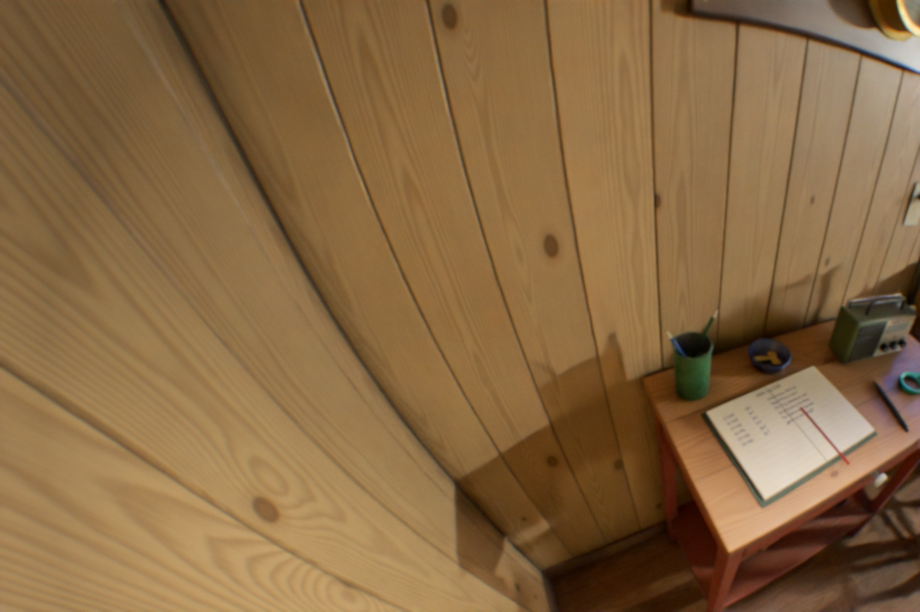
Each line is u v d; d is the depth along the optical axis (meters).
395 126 0.261
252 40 0.123
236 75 0.130
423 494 0.512
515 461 0.719
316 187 0.244
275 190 0.214
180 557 0.097
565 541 1.046
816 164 0.570
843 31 0.384
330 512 0.272
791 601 1.159
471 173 0.347
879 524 1.358
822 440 0.612
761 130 0.484
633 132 0.411
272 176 0.204
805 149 0.539
